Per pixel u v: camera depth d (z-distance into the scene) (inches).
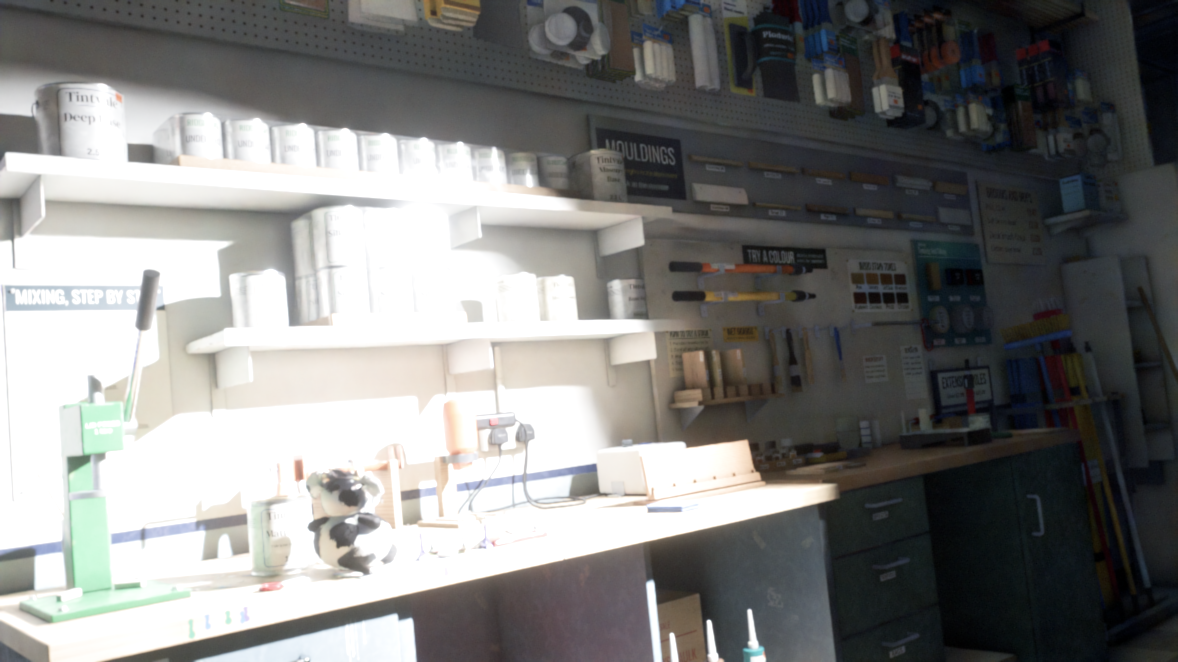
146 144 83.09
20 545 73.52
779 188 136.56
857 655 98.61
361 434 92.27
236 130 79.54
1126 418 181.29
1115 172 195.02
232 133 79.55
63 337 77.01
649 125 121.63
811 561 93.63
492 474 98.75
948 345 159.50
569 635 88.17
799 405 132.70
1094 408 185.62
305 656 58.63
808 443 125.52
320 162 84.76
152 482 79.82
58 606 59.34
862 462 115.05
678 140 124.62
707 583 104.13
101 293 79.18
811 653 93.89
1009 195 179.76
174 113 84.93
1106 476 168.28
